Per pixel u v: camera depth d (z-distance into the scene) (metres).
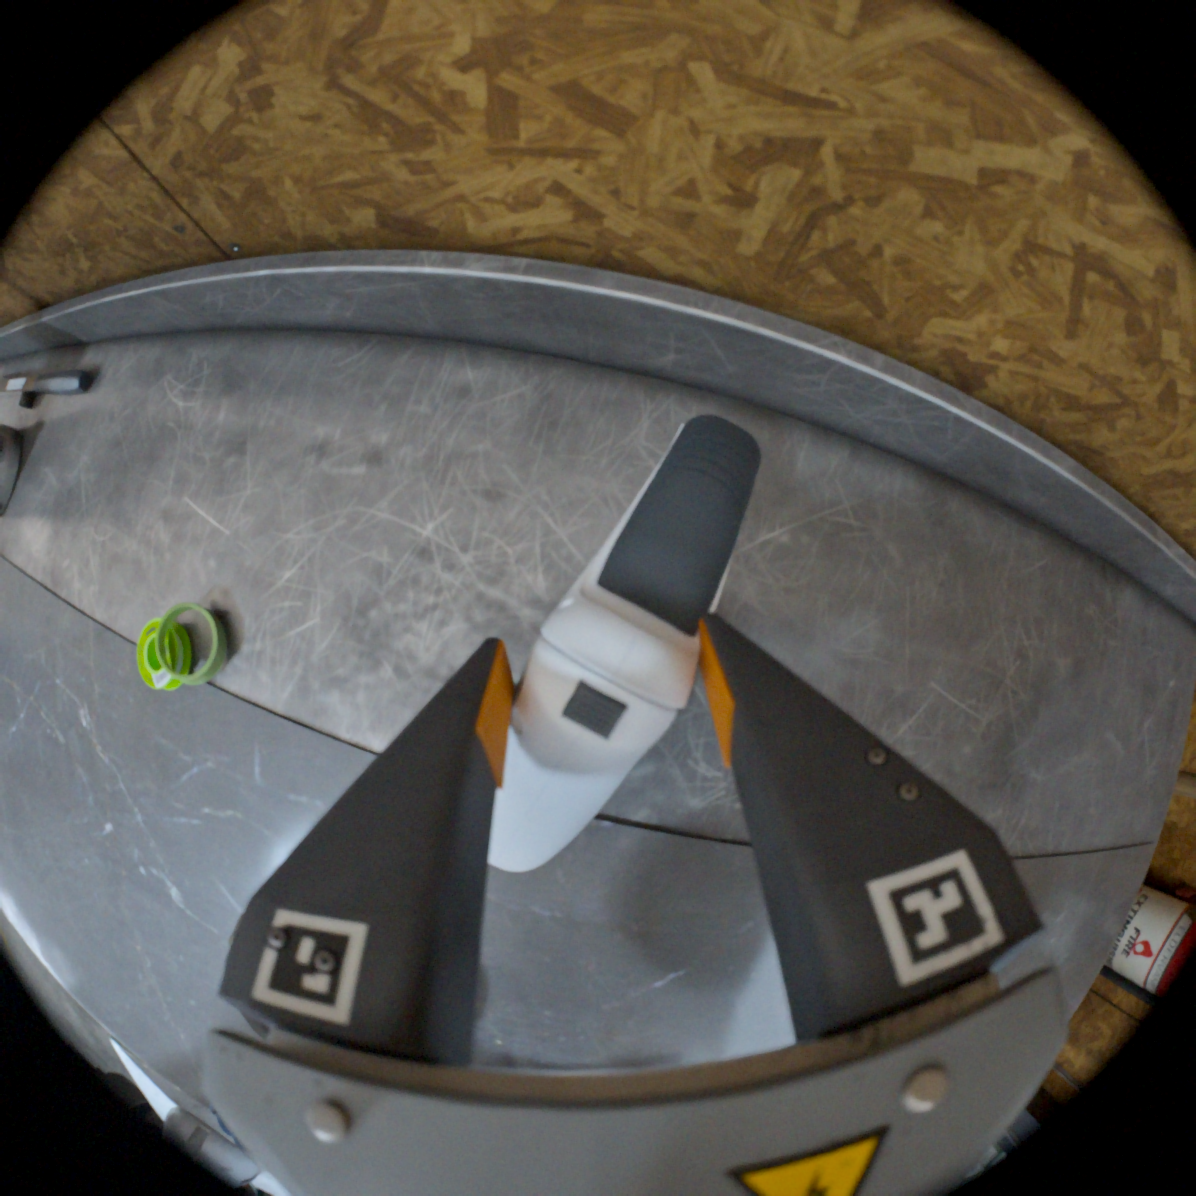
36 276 0.136
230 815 0.211
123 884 0.206
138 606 0.221
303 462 0.225
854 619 0.220
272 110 0.086
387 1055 0.052
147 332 0.226
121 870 0.207
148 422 0.228
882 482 0.224
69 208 0.091
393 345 0.229
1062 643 0.219
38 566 0.223
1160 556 0.171
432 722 0.112
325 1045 0.052
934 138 0.069
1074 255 0.075
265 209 0.142
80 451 0.228
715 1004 0.205
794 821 0.076
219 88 0.066
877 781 0.079
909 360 0.171
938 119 0.062
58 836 0.207
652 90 0.086
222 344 0.230
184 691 0.215
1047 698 0.217
